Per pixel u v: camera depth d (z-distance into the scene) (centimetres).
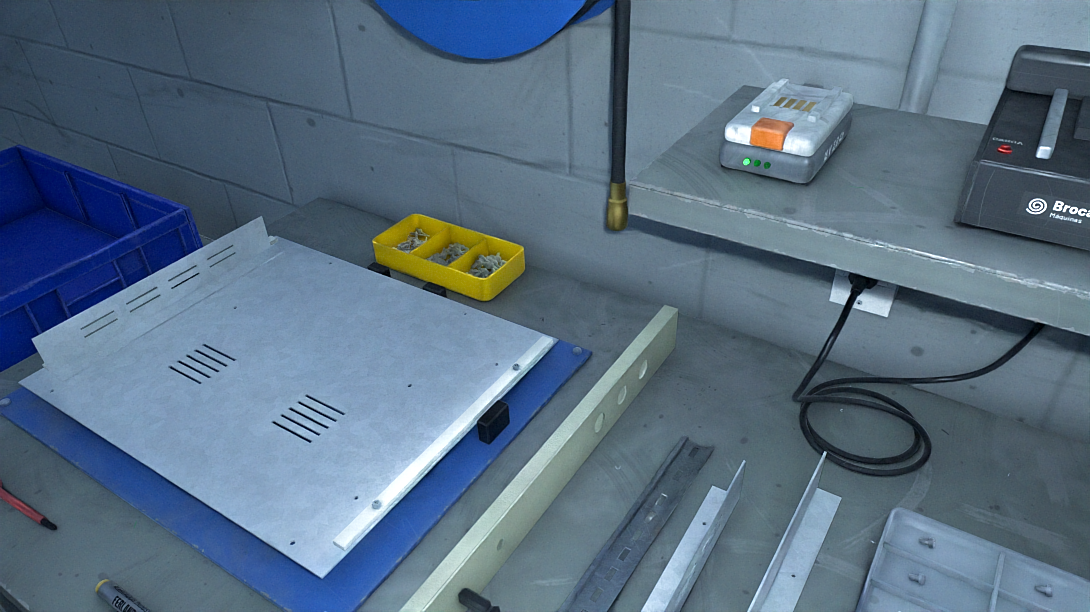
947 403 84.5
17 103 181.4
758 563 68.7
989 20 66.3
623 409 84.9
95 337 92.2
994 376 82.9
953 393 86.7
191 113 142.6
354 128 119.5
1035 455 77.9
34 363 96.1
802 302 91.3
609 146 94.9
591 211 101.9
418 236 117.6
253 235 107.6
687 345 94.4
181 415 82.6
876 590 65.7
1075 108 56.6
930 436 80.5
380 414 81.6
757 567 68.4
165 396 85.2
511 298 104.0
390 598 67.1
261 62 123.7
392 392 84.4
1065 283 47.1
